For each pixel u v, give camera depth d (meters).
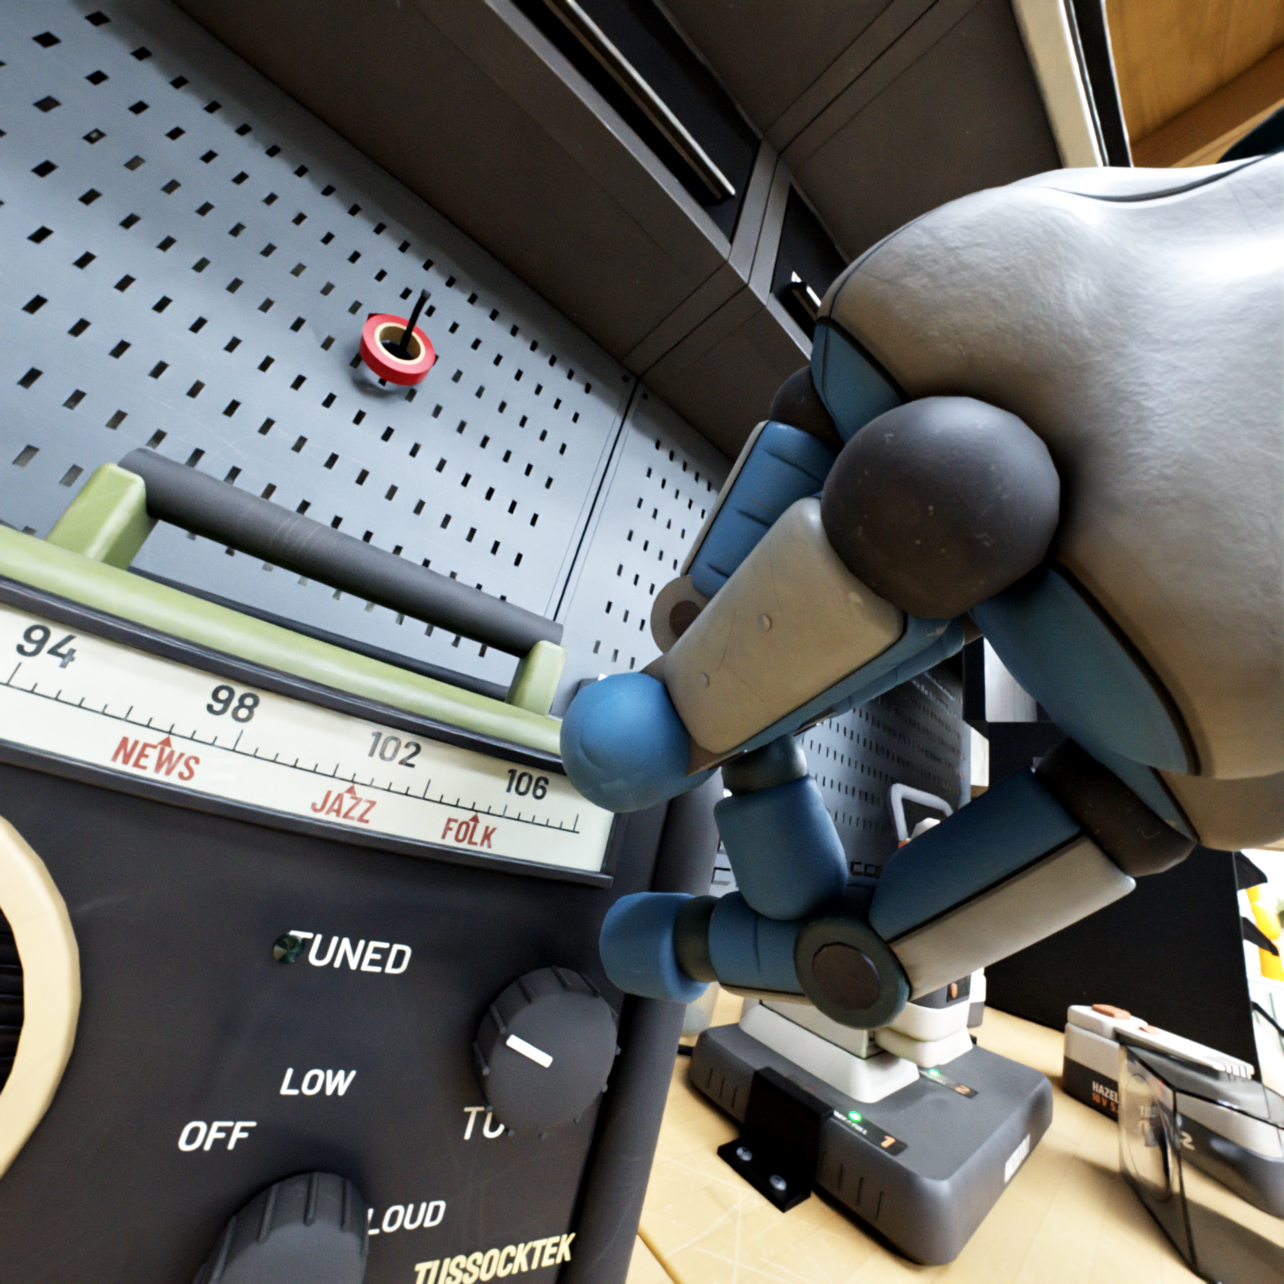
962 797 1.182
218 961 0.093
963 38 0.434
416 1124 0.105
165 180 0.312
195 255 0.322
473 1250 0.104
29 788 0.082
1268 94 0.733
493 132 0.386
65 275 0.271
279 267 0.360
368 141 0.407
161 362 0.359
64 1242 0.072
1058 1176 0.229
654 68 0.430
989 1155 0.199
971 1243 0.176
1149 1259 0.182
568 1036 0.112
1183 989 0.426
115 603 0.099
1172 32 0.767
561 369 0.538
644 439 0.608
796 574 0.051
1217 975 0.412
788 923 0.090
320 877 0.107
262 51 0.348
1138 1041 0.313
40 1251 0.071
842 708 0.115
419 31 0.324
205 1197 0.082
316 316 0.376
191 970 0.090
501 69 0.339
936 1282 0.155
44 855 0.081
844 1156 0.194
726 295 0.485
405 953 0.113
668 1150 0.210
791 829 0.089
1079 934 0.516
